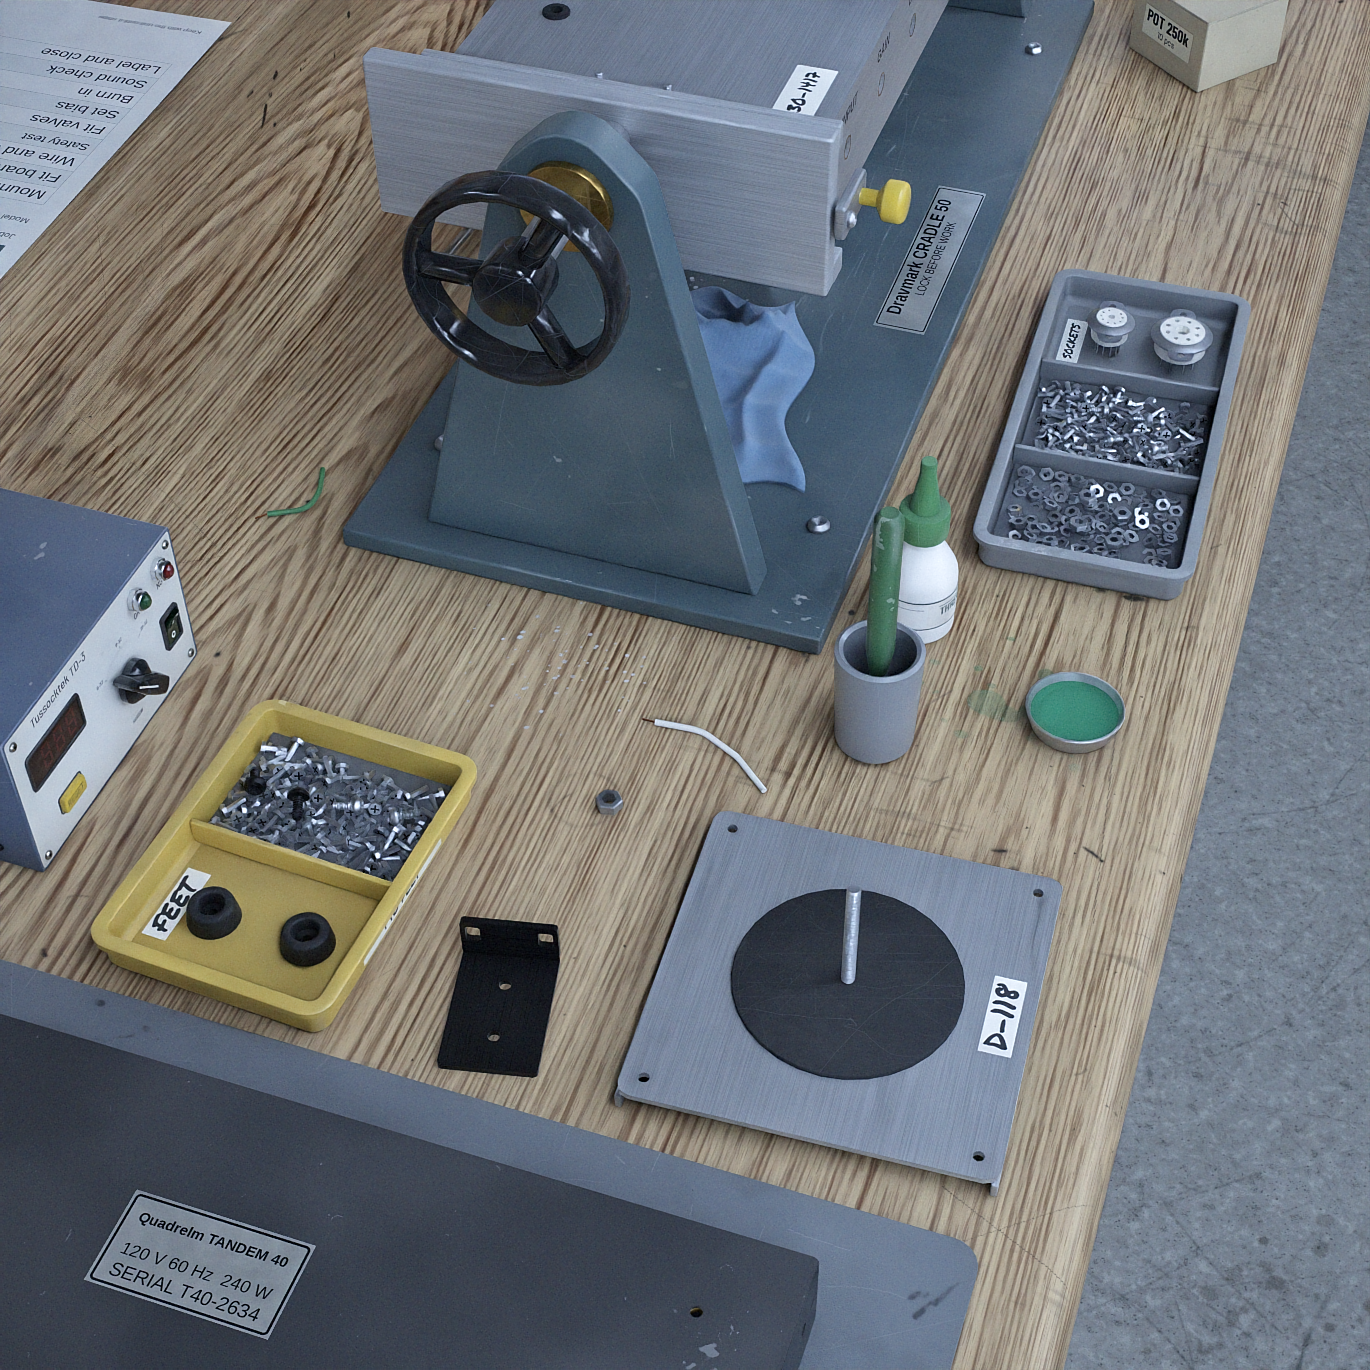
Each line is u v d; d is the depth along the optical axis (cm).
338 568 115.8
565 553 114.6
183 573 115.6
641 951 98.2
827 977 95.5
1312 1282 186.0
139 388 126.4
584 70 106.0
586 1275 82.1
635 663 110.7
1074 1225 88.7
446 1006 96.2
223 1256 82.8
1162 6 146.6
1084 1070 93.6
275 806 103.0
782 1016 94.1
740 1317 80.8
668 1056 93.0
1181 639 111.4
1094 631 111.9
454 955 98.2
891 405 122.7
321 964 97.4
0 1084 88.2
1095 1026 95.1
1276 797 223.4
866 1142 90.0
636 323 102.5
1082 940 98.4
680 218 104.7
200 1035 95.0
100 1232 83.5
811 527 115.4
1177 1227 189.7
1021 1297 86.3
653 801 104.3
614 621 112.8
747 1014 94.2
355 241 136.3
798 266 104.4
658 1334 80.4
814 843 101.0
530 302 94.0
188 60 134.7
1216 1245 188.5
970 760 105.9
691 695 109.1
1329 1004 205.7
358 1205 84.2
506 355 98.3
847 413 122.3
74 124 129.9
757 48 107.2
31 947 98.7
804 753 106.3
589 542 113.4
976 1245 87.9
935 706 108.4
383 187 109.4
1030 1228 88.4
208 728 107.9
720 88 104.7
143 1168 85.5
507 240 94.6
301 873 100.7
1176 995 206.6
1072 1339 182.6
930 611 109.5
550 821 103.5
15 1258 82.8
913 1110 91.0
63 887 101.1
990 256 134.5
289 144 143.5
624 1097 92.8
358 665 110.8
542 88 102.4
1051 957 97.7
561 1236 83.2
